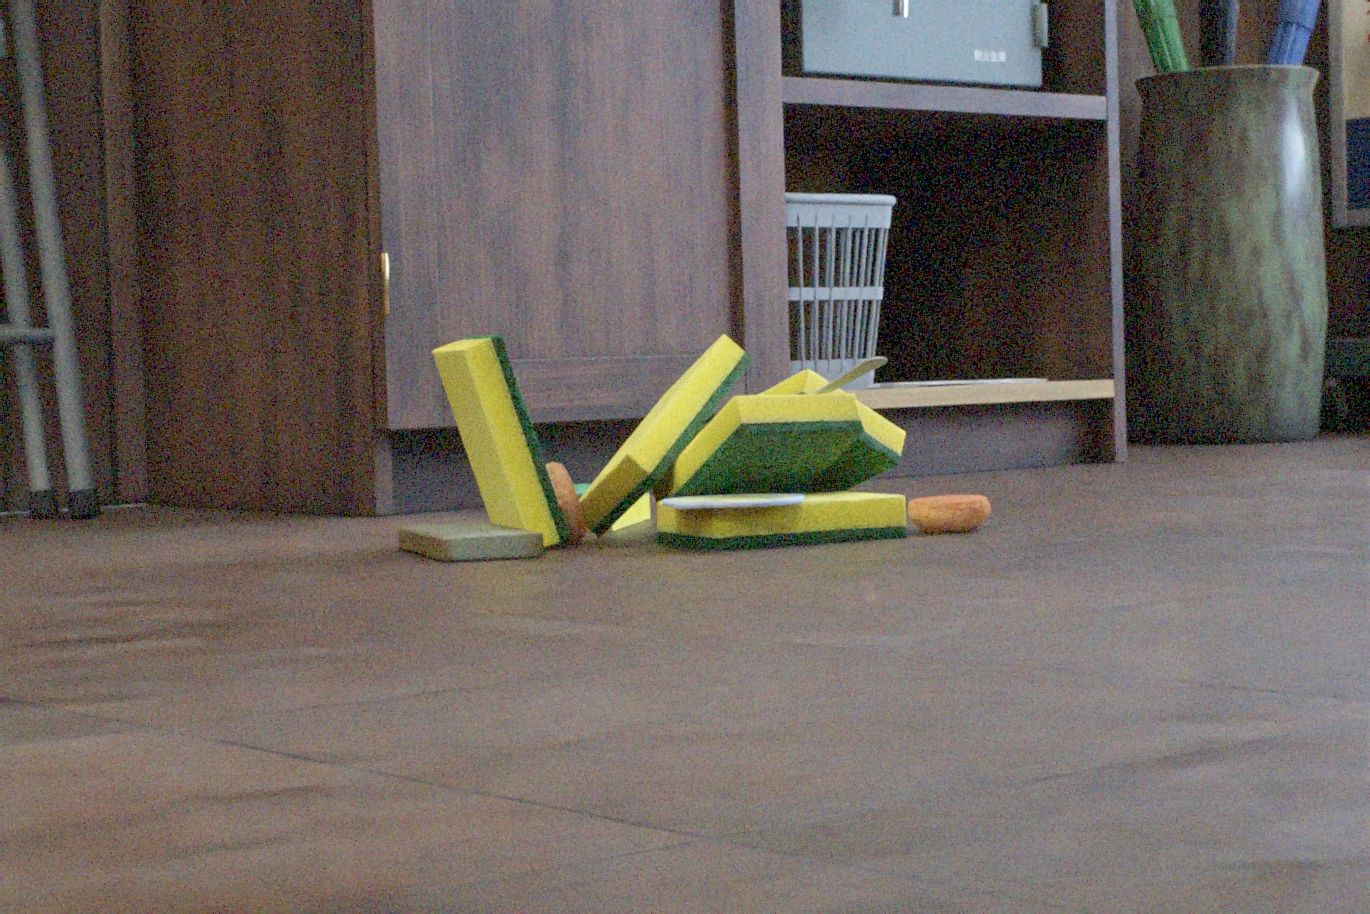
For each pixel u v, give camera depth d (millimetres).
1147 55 3344
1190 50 3399
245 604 1333
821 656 1020
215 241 2299
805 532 1642
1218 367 3092
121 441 2426
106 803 718
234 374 2284
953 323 2860
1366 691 869
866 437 1719
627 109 2255
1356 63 3446
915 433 2540
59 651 1128
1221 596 1216
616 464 1703
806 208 2447
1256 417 3093
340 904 571
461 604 1295
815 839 631
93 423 2408
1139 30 3334
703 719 850
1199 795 677
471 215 2152
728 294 2330
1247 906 541
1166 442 3167
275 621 1236
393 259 2094
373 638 1142
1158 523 1739
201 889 593
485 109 2159
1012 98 2579
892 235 2930
